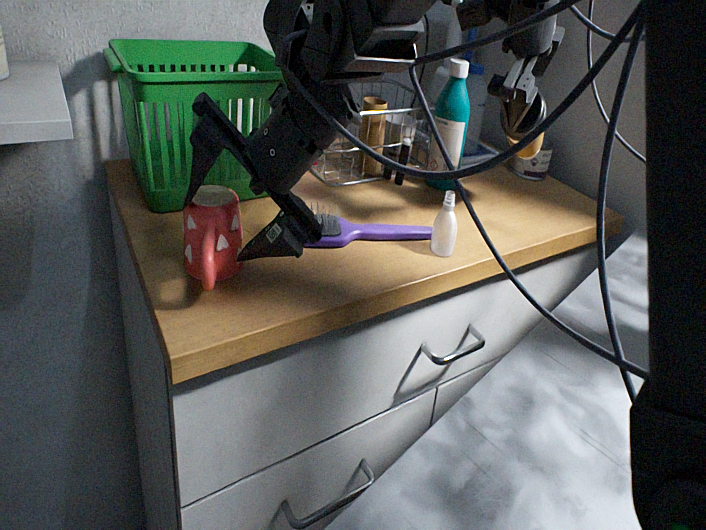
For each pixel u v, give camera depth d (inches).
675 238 8.93
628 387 13.03
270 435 22.51
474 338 29.42
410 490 14.24
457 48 14.81
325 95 16.89
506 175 36.95
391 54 15.85
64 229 30.12
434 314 26.29
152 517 34.45
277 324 19.55
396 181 32.54
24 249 29.27
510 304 30.36
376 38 14.24
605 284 13.56
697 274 8.76
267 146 18.03
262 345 19.45
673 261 9.03
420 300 24.12
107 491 38.74
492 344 30.88
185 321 18.96
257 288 21.30
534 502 14.46
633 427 9.94
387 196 30.99
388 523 13.34
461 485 14.60
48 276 30.57
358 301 21.64
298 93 17.37
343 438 25.68
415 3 13.88
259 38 32.68
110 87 28.77
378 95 39.79
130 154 28.34
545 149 35.81
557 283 32.82
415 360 26.82
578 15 20.55
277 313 20.08
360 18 14.16
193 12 29.84
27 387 32.29
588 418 17.51
